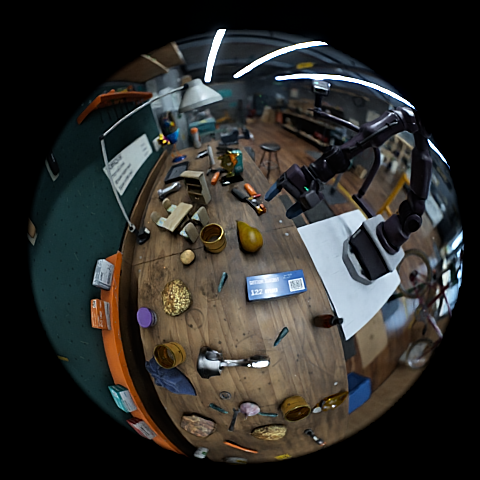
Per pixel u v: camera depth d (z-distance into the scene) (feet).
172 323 1.105
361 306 1.184
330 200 5.889
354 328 1.069
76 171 0.403
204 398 0.687
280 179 0.921
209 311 1.172
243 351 0.975
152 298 1.231
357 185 6.775
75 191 0.472
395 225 0.770
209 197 1.834
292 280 1.066
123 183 1.365
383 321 2.825
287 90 16.048
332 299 1.295
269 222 1.634
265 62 5.507
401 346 1.754
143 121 1.548
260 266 1.370
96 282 0.665
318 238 1.699
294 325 1.062
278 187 0.894
